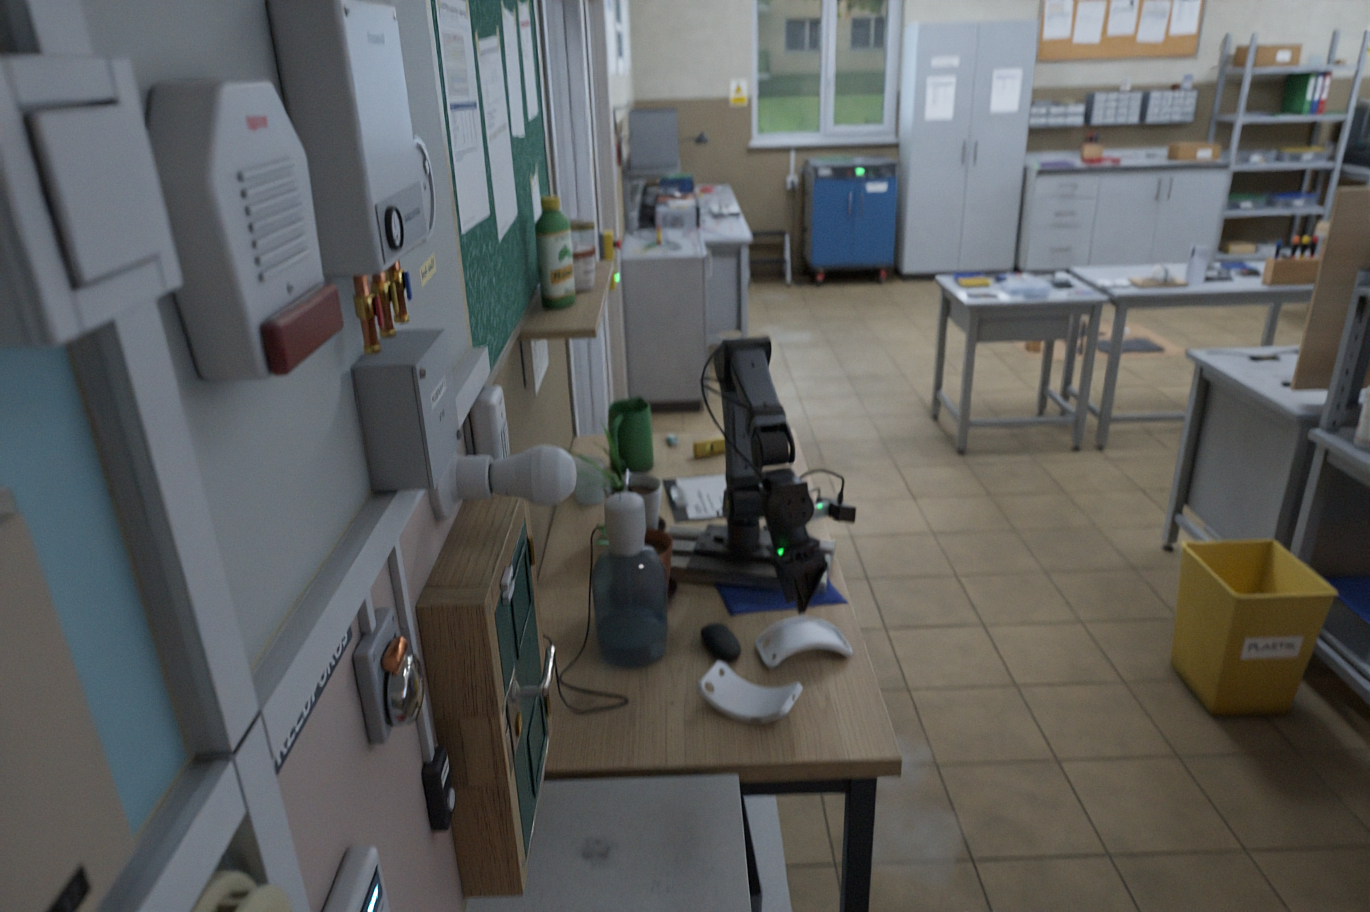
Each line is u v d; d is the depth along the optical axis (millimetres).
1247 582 2859
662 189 6420
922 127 7292
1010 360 5811
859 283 7804
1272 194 7799
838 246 7548
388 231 630
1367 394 2533
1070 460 4408
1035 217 7444
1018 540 3718
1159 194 7391
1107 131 7754
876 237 7525
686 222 5633
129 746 402
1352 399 2810
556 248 1776
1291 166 7502
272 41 571
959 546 3687
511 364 1671
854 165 7251
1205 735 2653
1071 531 3773
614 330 4845
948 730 2703
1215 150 7320
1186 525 3466
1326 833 2316
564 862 1209
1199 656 2765
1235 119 7391
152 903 381
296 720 526
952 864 2262
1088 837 2327
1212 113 7697
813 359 5945
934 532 3799
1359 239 2654
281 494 562
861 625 3205
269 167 476
